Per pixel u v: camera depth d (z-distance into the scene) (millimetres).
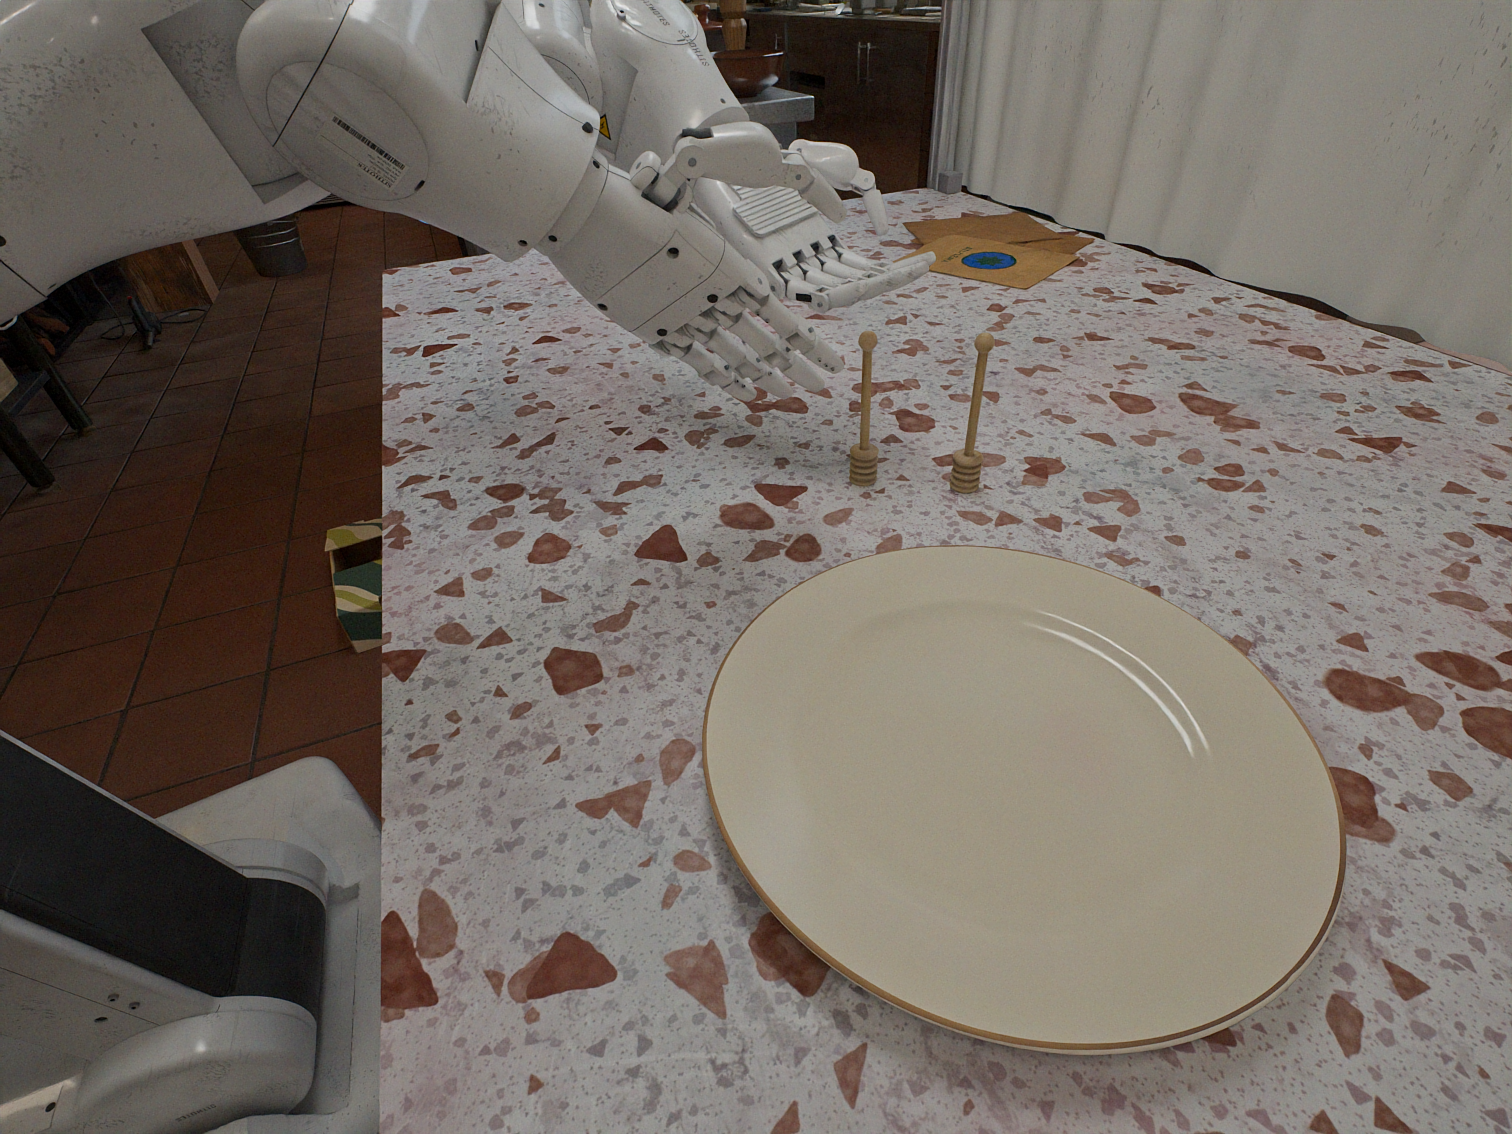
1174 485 519
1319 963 273
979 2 1093
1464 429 558
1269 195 770
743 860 290
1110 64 899
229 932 620
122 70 253
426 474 580
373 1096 650
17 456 2054
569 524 517
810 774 335
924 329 762
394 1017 273
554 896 306
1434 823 313
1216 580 439
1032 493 520
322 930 712
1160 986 252
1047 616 404
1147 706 358
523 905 304
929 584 424
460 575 478
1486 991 263
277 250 3653
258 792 837
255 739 1395
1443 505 486
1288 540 465
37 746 1404
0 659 1600
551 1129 244
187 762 1357
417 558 494
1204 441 563
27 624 1688
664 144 496
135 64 255
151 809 1282
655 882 309
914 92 3344
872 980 254
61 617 1702
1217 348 692
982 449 570
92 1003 529
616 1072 256
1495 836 308
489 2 310
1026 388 647
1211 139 820
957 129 1200
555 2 473
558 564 482
